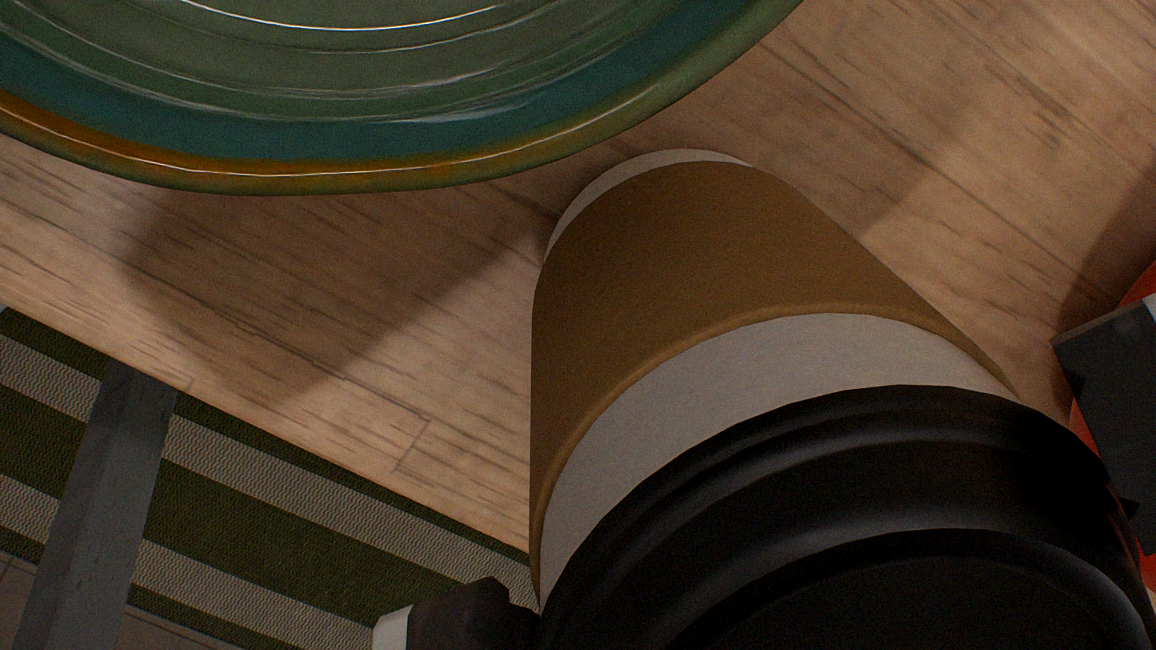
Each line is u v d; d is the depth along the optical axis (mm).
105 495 493
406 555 1374
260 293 207
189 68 146
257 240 202
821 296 137
